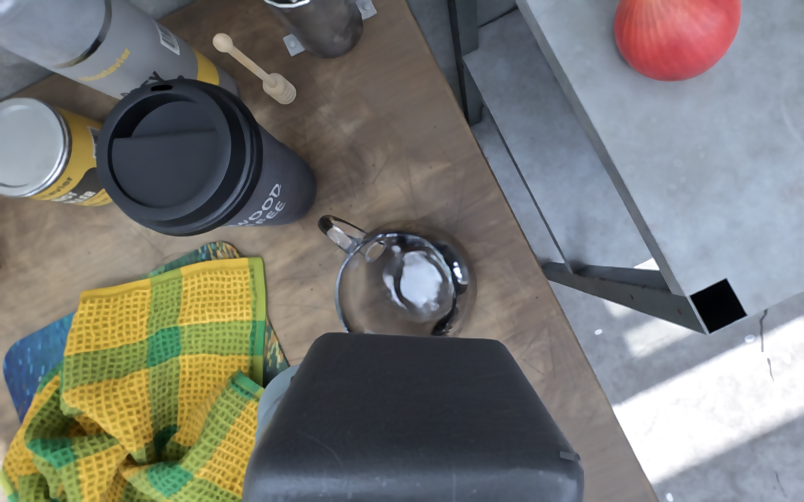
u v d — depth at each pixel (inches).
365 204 16.21
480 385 2.23
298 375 2.23
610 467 14.83
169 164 10.50
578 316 48.87
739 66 12.59
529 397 2.15
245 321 15.91
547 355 15.29
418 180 16.15
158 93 10.54
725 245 12.18
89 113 17.29
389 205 16.14
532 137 28.72
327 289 16.03
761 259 12.08
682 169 12.44
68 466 13.20
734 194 12.28
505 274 15.63
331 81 16.72
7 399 16.50
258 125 12.16
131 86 12.59
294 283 16.13
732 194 12.29
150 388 14.89
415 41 16.63
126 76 12.18
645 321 48.33
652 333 48.17
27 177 14.03
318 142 16.54
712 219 12.27
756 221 12.18
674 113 12.60
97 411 13.79
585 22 13.01
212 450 13.93
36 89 17.55
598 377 48.15
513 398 2.12
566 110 28.72
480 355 2.63
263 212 12.94
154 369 14.92
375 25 16.80
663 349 47.95
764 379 46.97
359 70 16.68
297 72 16.85
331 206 16.29
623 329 48.42
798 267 12.00
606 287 20.72
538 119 28.80
